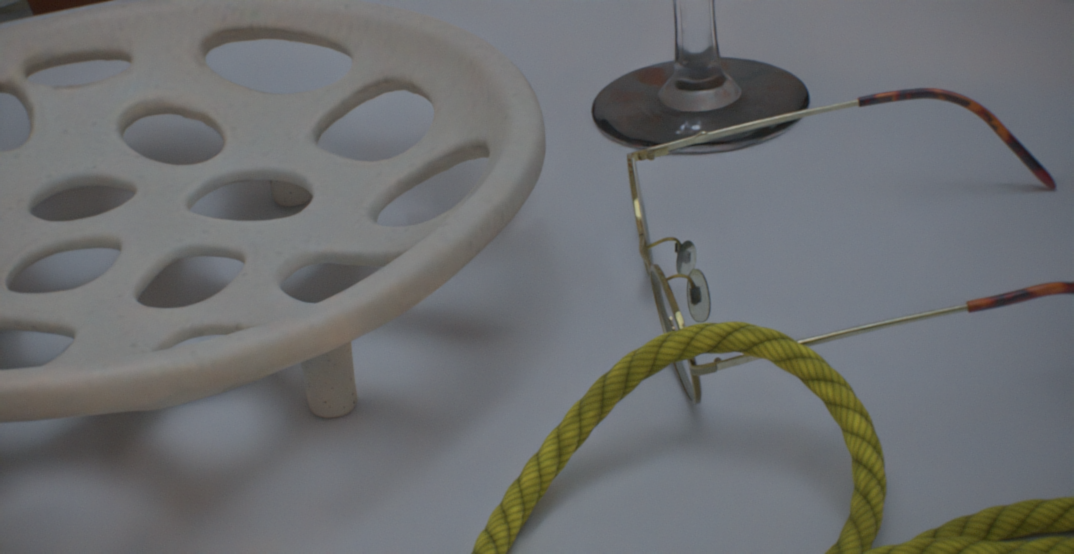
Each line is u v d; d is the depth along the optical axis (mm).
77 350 622
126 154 728
